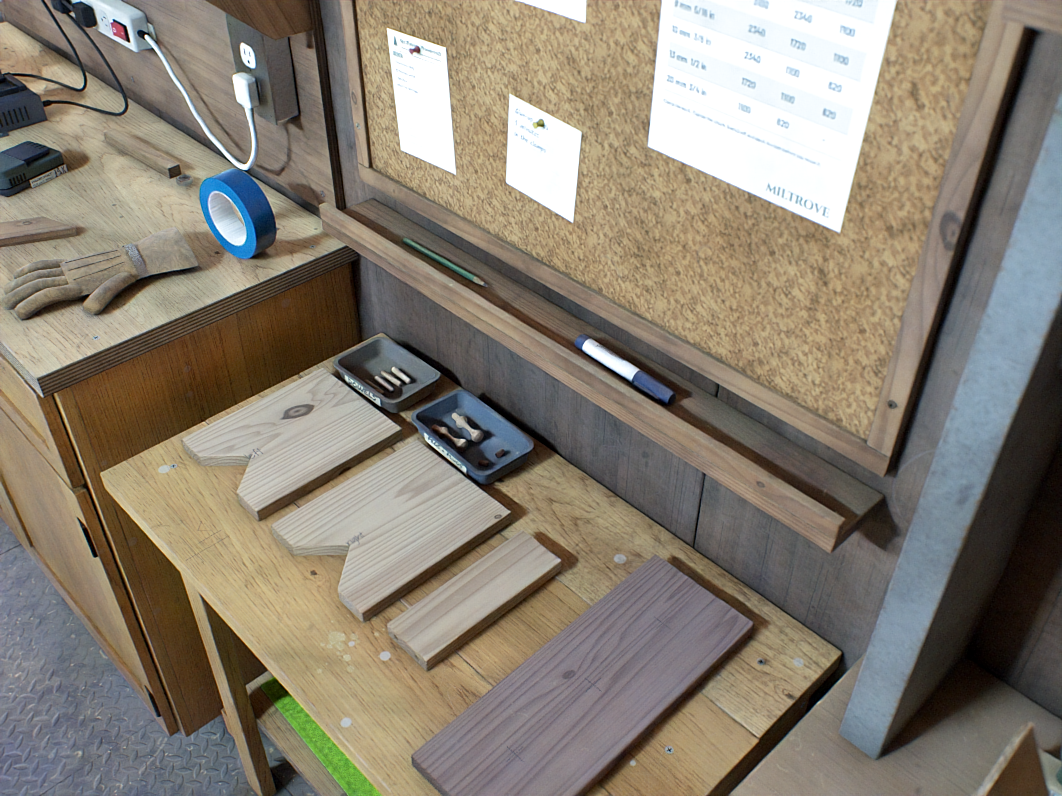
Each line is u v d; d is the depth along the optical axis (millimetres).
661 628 1081
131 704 1896
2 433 1634
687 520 1184
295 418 1340
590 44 947
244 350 1436
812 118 808
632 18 897
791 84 808
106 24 1650
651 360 1100
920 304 805
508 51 1033
